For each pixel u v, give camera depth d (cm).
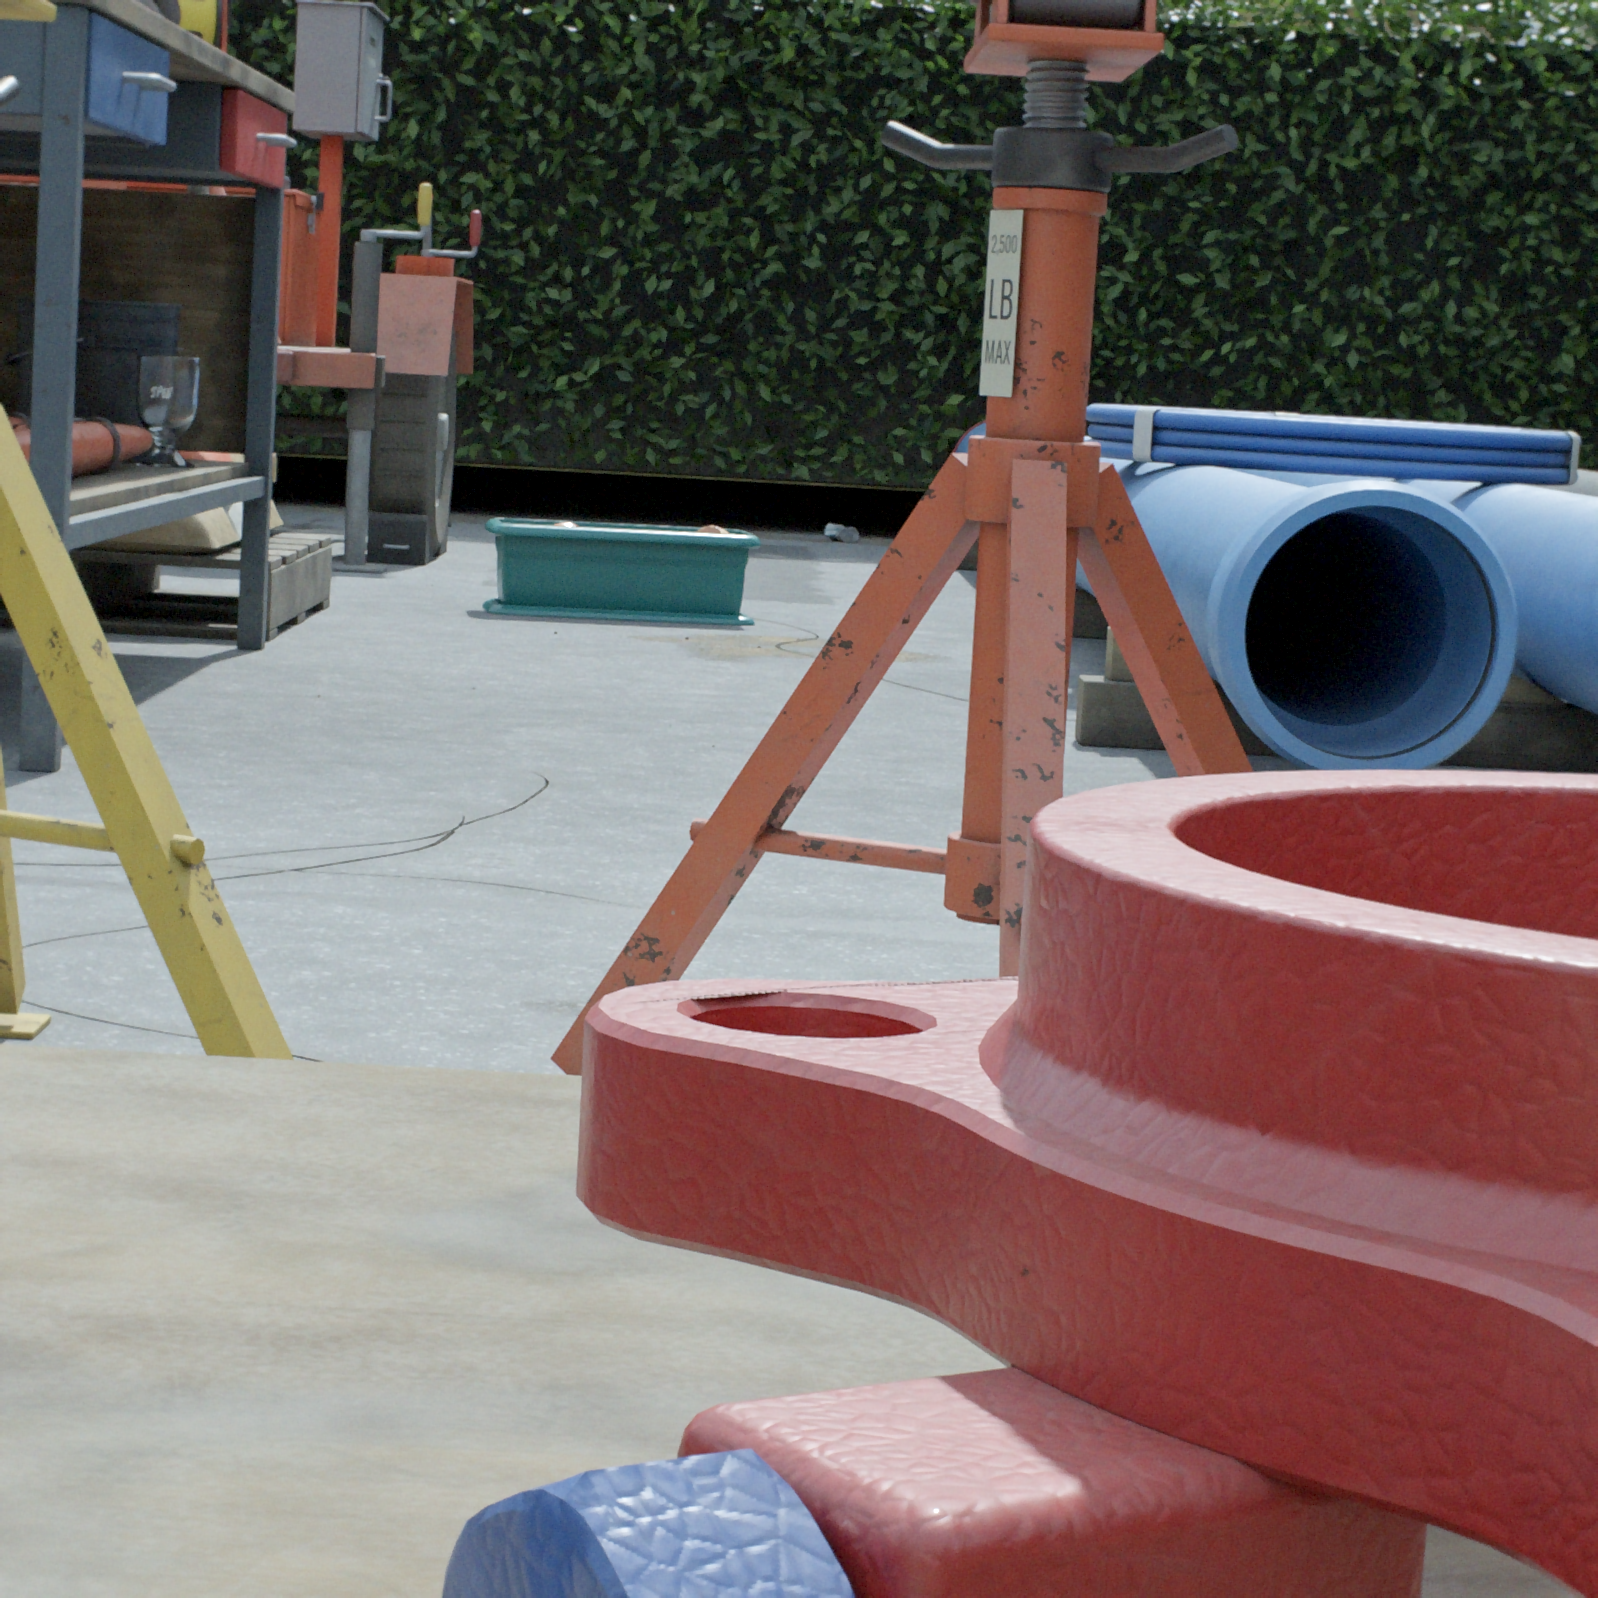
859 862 233.0
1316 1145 27.9
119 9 416.0
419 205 785.2
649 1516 25.7
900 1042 33.6
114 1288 44.3
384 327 817.5
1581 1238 26.3
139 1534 35.3
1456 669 435.2
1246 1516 27.1
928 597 230.2
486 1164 52.2
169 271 579.5
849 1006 35.8
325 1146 52.7
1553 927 38.8
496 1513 26.4
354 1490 37.0
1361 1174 27.5
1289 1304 27.0
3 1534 35.0
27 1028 257.4
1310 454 567.6
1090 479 223.5
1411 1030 27.2
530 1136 54.2
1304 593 547.8
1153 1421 28.1
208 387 581.7
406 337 816.7
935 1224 31.1
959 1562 25.7
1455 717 420.7
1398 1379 26.4
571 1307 44.6
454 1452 38.5
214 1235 47.2
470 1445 38.8
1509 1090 26.7
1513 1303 25.6
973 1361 43.2
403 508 830.1
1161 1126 29.1
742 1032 33.6
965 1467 26.8
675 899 238.4
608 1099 33.8
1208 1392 27.6
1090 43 210.9
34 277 579.3
